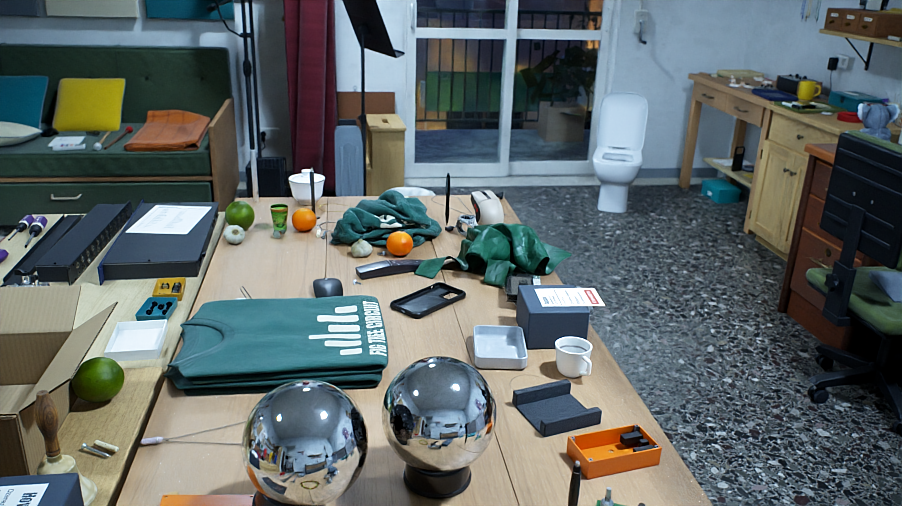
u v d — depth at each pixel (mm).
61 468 969
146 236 1841
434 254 1793
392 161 4511
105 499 1004
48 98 4518
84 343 1099
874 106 2970
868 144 2415
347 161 3600
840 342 3022
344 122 3903
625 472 1058
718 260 3955
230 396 1205
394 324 1453
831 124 3536
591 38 5052
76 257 1699
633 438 1100
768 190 4048
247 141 4914
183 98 4624
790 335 3188
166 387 1223
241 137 4900
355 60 4822
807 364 2962
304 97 4253
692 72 5157
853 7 4067
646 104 4662
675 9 4984
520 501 995
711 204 4854
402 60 4882
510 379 1279
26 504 880
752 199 4287
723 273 3794
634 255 3985
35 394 1021
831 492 2251
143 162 3992
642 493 1018
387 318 1475
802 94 4133
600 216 4562
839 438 2508
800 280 3255
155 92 4590
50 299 1247
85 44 4571
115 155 3960
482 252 1630
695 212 4691
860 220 2441
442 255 1788
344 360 1242
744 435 2507
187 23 4607
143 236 1840
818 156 3068
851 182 2496
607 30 5012
